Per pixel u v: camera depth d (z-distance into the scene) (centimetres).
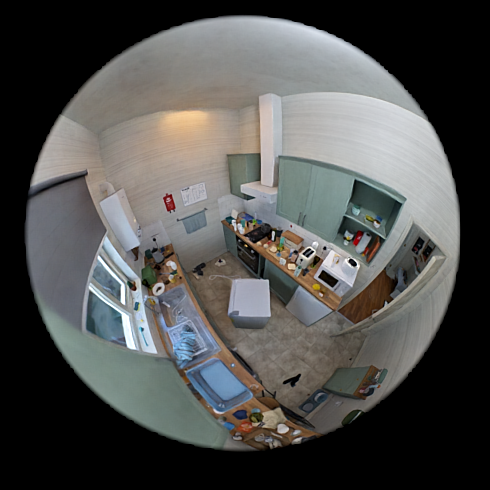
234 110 147.2
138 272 125.6
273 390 72.4
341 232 120.5
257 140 162.2
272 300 202.5
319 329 142.7
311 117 84.5
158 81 29.4
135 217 143.0
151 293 122.5
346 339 110.0
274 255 169.8
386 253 74.1
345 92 34.4
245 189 173.5
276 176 157.7
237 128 171.7
